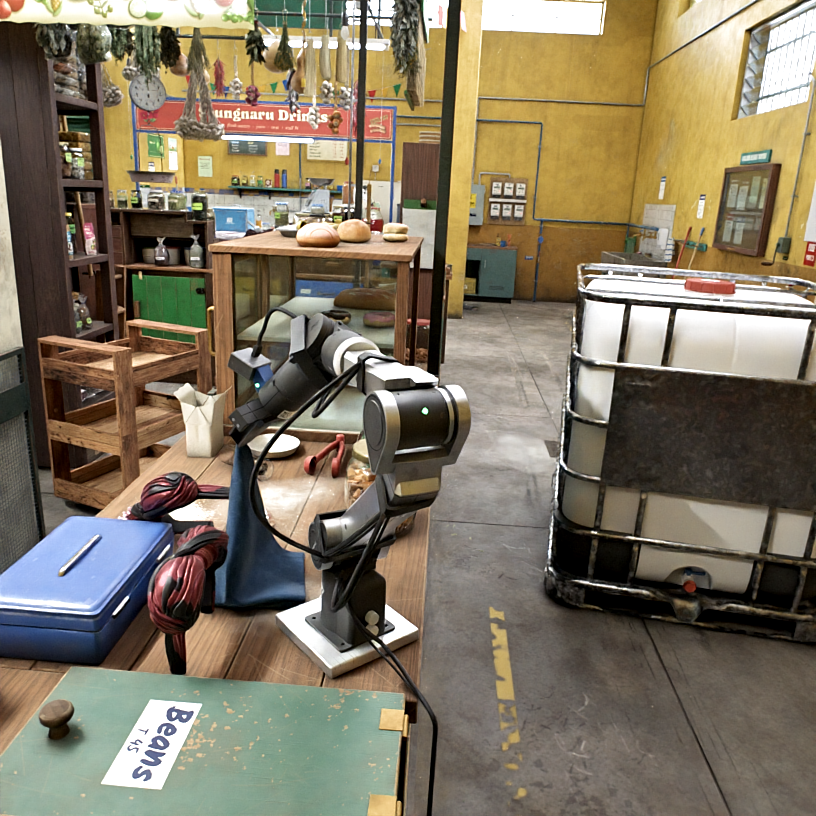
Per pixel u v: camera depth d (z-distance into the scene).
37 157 3.189
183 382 5.332
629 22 9.407
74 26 3.393
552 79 9.668
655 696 2.187
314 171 10.203
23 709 0.783
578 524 2.582
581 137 9.863
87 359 3.265
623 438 2.408
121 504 1.294
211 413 1.503
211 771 0.696
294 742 0.739
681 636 2.501
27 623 0.841
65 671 0.848
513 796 1.794
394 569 1.119
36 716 0.754
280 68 4.718
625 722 2.071
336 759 0.719
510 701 2.137
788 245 5.342
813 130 5.088
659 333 2.330
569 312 9.662
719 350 2.294
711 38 7.263
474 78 7.897
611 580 2.613
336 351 0.815
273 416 0.962
